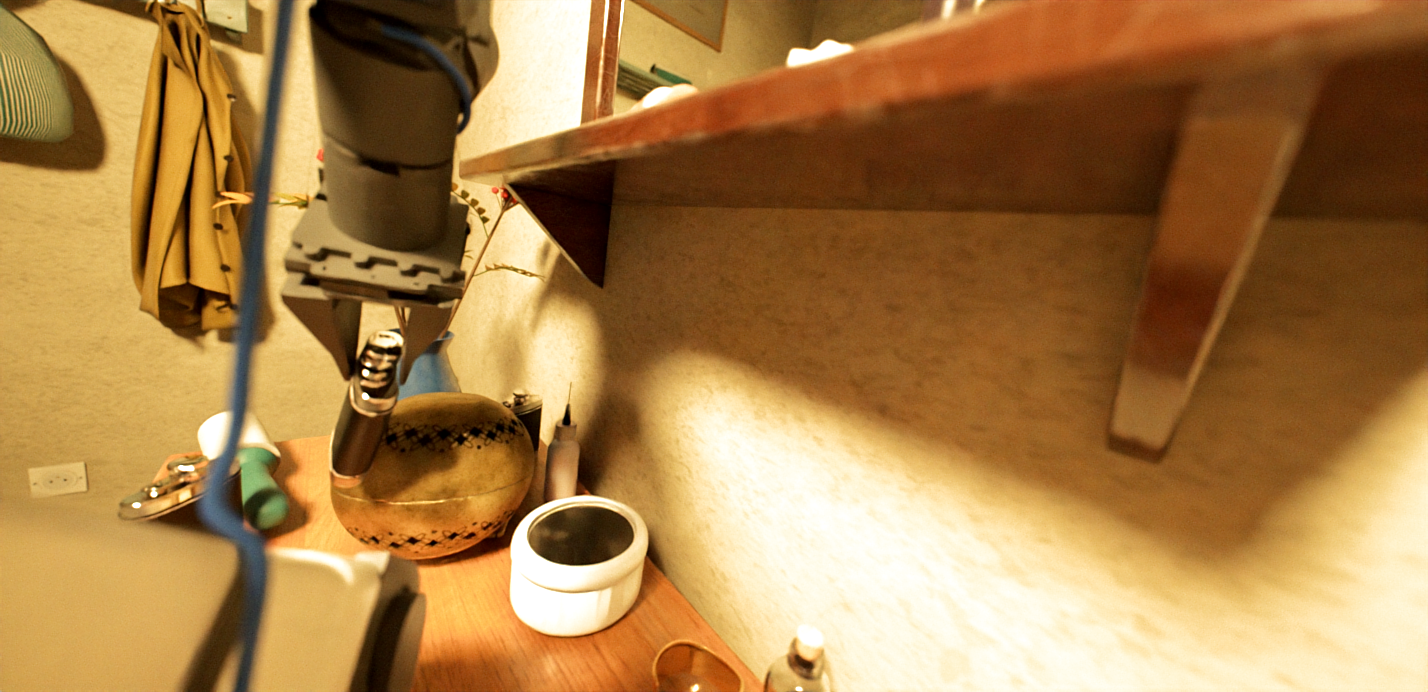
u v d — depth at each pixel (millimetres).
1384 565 143
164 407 1218
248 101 1190
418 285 243
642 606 371
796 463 322
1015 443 219
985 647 230
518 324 782
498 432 386
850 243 287
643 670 315
